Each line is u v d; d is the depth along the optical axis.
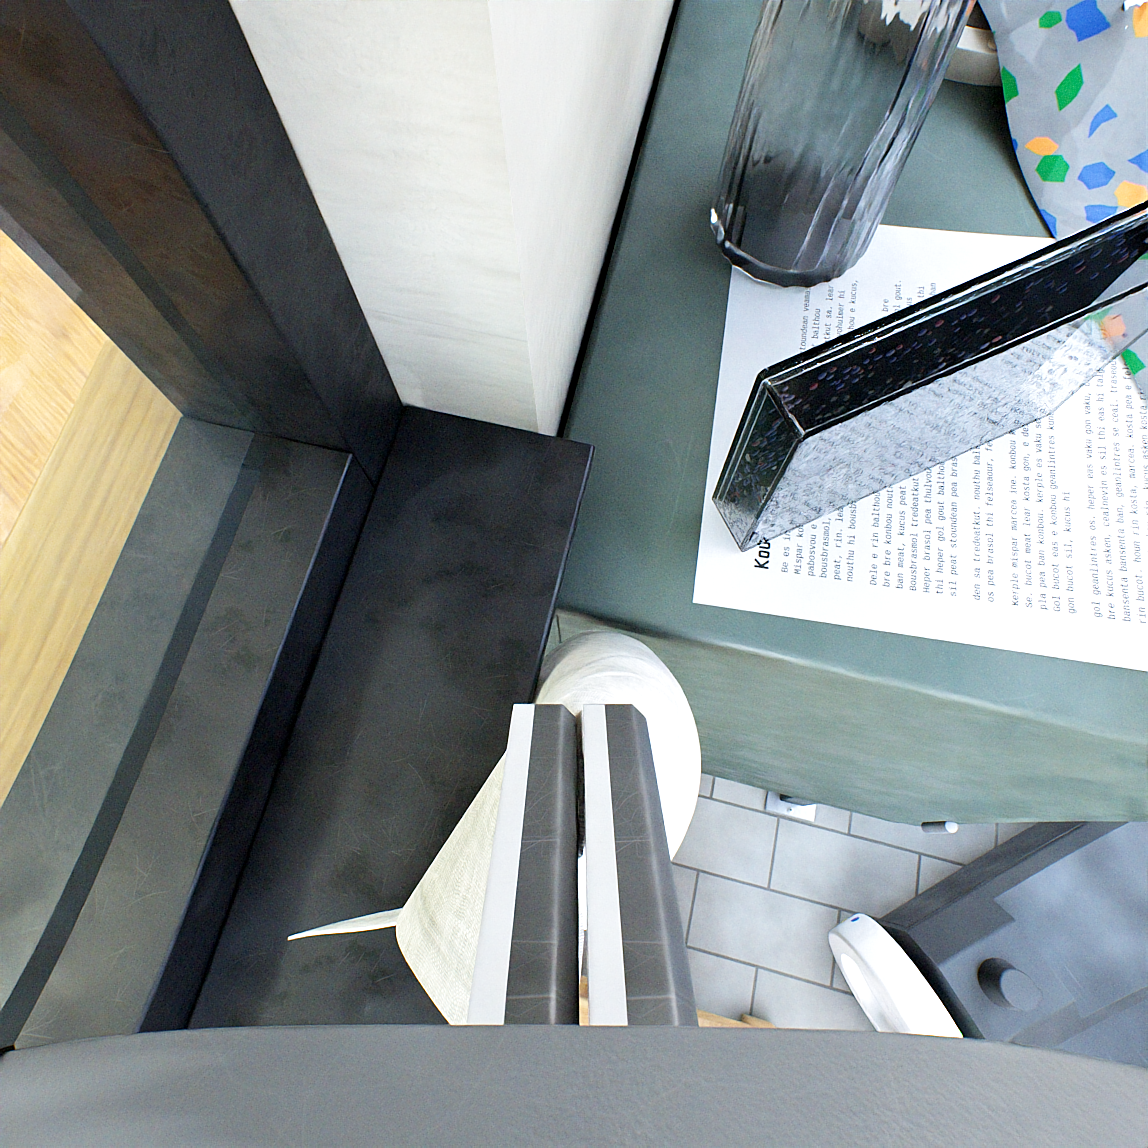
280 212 0.219
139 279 0.225
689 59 0.453
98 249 0.216
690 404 0.384
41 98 0.170
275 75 0.199
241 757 0.269
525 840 0.087
